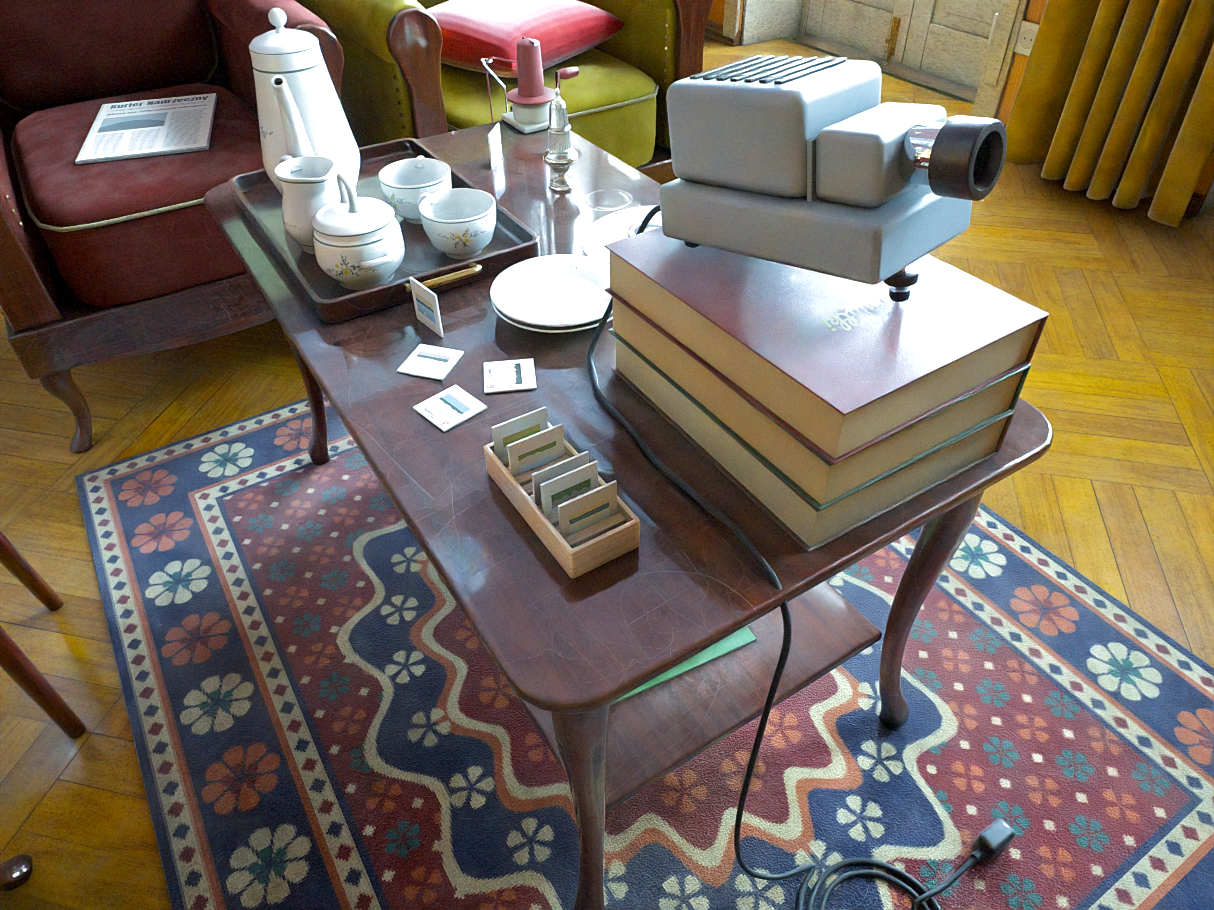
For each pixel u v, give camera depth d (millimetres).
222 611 1230
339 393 805
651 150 1835
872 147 564
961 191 556
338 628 1205
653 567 634
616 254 723
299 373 1692
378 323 899
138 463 1481
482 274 961
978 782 1020
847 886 931
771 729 1077
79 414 1497
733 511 679
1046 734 1068
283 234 1047
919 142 567
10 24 1520
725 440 698
